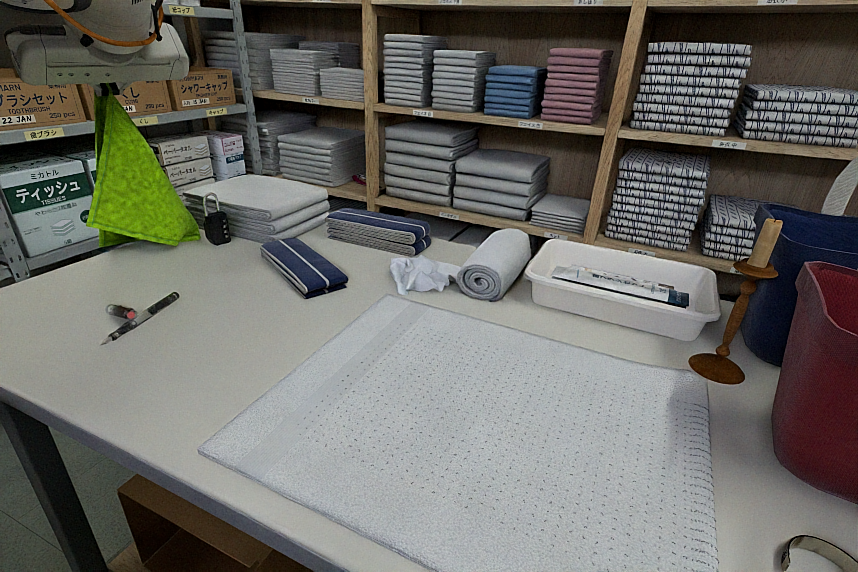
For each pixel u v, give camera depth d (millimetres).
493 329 635
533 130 2055
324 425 471
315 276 720
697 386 535
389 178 2047
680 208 1589
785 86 1498
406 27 2120
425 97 1861
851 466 400
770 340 575
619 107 1515
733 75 1399
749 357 613
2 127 1346
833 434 394
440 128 1961
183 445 452
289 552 382
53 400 500
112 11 554
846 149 1339
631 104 1826
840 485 411
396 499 398
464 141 1973
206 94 1881
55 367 547
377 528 375
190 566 916
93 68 654
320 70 1971
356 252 860
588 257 794
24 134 1374
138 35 602
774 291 551
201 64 2207
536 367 566
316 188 964
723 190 1840
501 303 713
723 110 1440
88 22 564
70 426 478
